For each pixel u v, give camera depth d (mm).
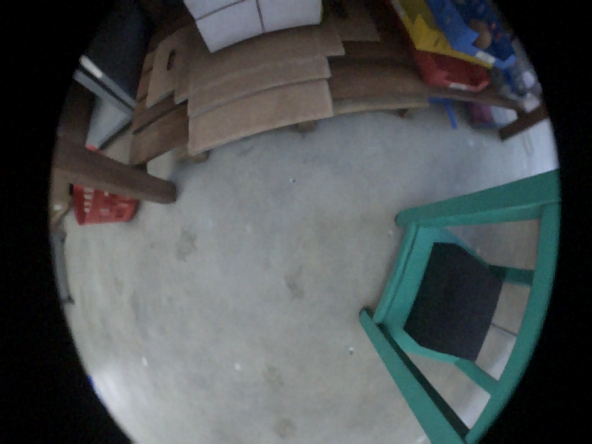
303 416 563
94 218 391
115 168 325
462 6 281
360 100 545
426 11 353
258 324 593
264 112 403
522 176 610
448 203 333
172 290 603
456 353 334
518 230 592
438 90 412
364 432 549
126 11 311
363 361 578
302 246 609
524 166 614
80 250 620
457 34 232
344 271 602
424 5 356
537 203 109
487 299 341
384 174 620
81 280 607
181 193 627
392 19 431
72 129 420
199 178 629
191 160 634
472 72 403
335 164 624
